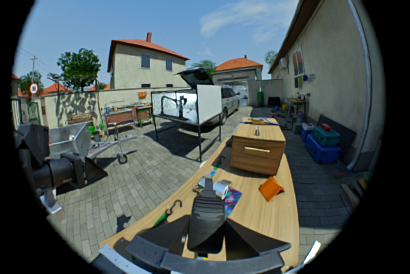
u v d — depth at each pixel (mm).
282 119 3067
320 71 1249
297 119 2088
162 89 6339
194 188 380
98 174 138
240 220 202
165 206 285
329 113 965
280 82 5352
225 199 315
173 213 255
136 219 484
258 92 6121
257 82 6430
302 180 632
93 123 2833
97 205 423
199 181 417
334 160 480
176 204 302
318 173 555
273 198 245
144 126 3634
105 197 581
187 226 54
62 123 1572
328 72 952
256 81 6469
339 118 651
